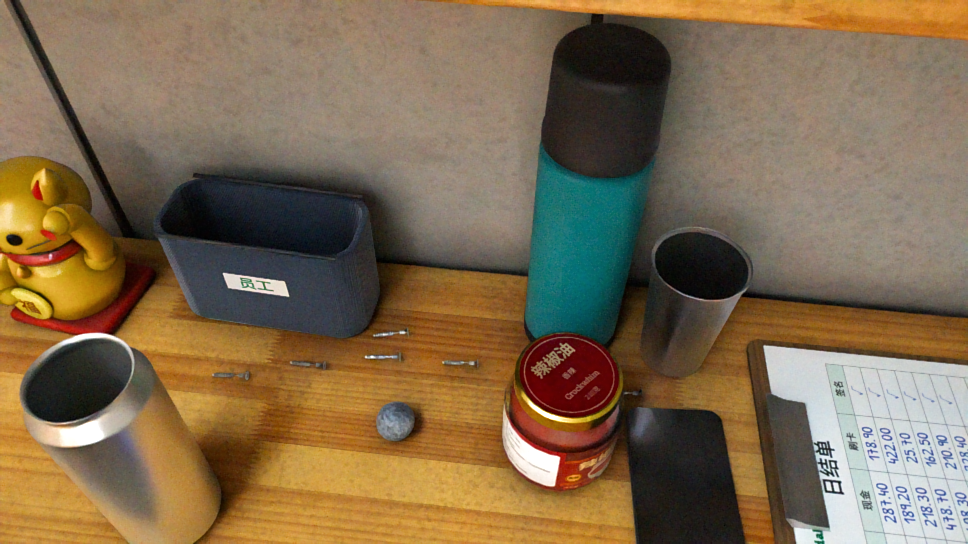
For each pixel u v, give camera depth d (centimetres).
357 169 60.1
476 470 53.2
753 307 63.8
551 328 56.8
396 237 65.7
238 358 59.4
